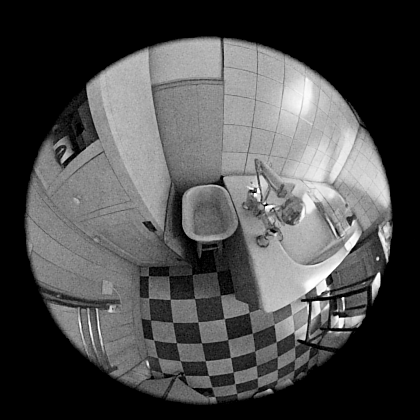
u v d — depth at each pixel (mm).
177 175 573
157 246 487
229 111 316
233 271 652
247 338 472
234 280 639
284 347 331
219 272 820
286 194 205
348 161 363
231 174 620
